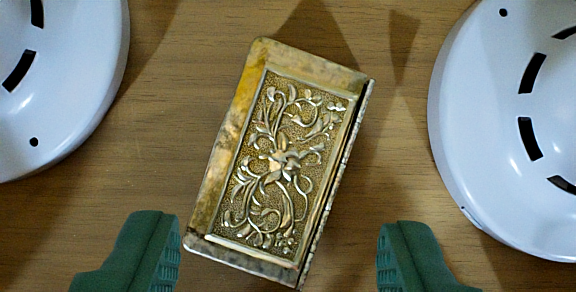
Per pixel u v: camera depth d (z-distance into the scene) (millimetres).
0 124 213
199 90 239
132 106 237
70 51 215
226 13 239
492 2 225
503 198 227
